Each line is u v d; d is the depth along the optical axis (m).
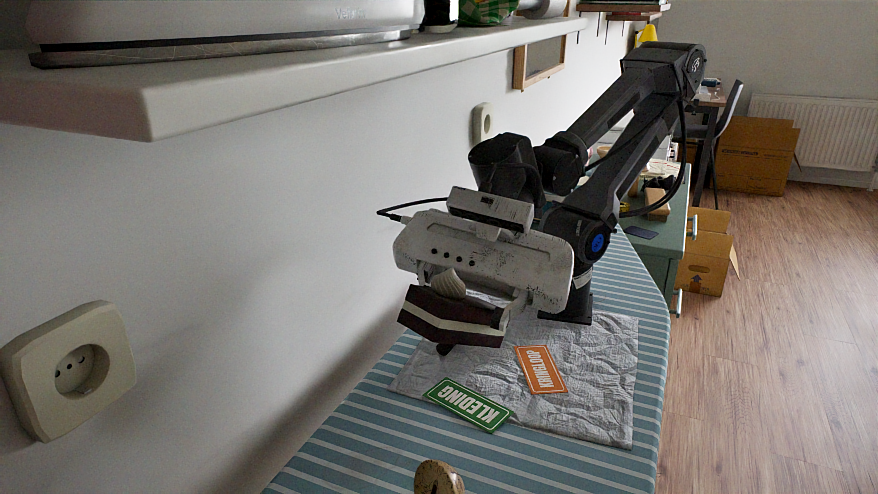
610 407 0.639
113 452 0.461
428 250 0.611
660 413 0.635
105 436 0.451
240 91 0.240
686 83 0.774
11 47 0.343
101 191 0.413
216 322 0.546
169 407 0.509
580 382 0.681
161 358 0.491
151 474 0.502
